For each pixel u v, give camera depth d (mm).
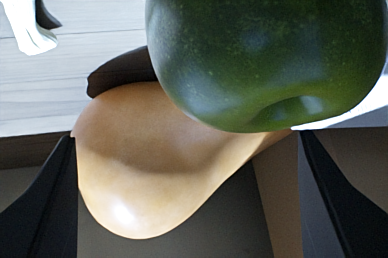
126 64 439
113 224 441
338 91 293
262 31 278
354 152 496
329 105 306
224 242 595
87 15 378
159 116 430
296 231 527
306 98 312
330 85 289
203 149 437
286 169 530
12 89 438
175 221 445
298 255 528
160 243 582
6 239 185
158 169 425
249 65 281
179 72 293
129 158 423
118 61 433
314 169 209
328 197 197
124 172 423
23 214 193
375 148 500
